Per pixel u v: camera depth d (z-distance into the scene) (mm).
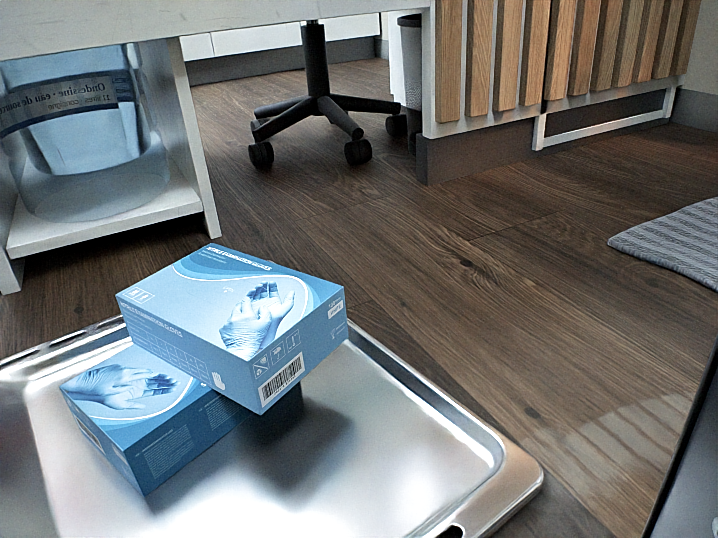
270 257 752
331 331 459
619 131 1131
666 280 632
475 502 371
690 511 159
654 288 619
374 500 397
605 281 640
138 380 452
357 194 937
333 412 480
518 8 839
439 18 788
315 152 1169
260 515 392
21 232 738
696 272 622
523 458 401
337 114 1093
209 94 1852
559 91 957
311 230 821
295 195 953
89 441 467
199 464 438
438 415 468
